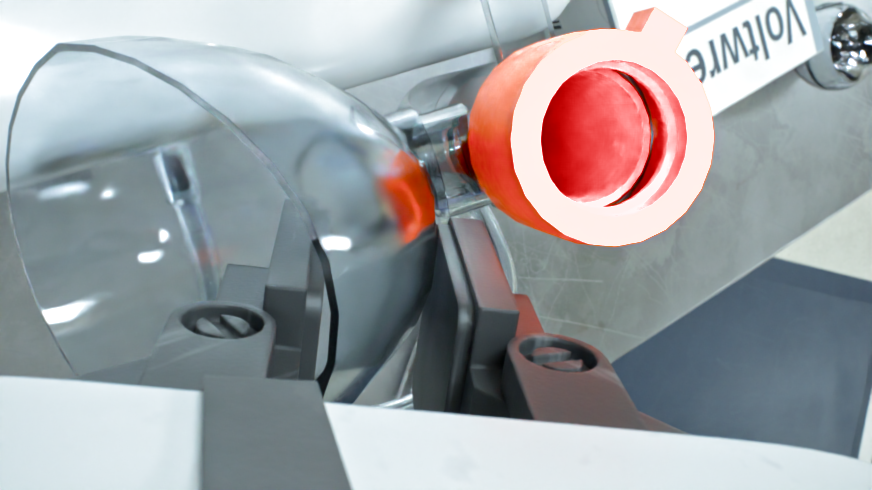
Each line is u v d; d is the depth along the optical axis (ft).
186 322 0.366
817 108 1.986
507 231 1.596
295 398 0.258
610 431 0.273
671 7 1.495
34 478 0.202
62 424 0.229
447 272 0.442
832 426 6.760
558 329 1.674
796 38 1.658
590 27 1.490
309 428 0.237
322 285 0.397
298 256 0.414
